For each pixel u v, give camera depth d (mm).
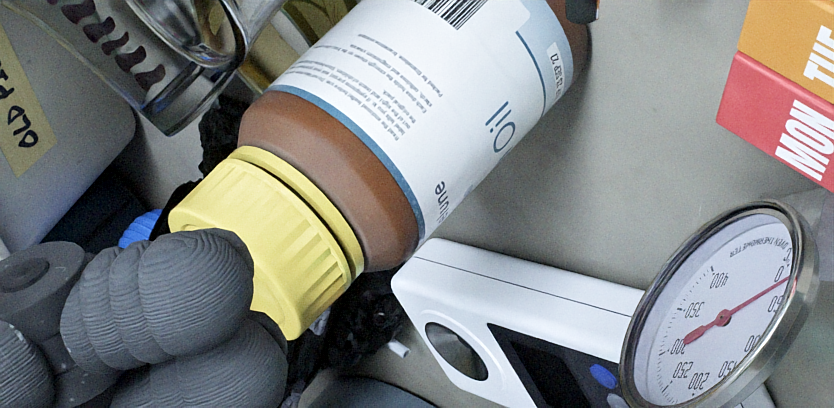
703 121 365
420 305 507
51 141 612
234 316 157
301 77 343
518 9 353
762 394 432
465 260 498
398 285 509
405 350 601
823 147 299
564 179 433
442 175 343
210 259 156
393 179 334
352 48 344
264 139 338
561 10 360
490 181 467
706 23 338
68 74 604
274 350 171
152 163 690
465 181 352
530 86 357
